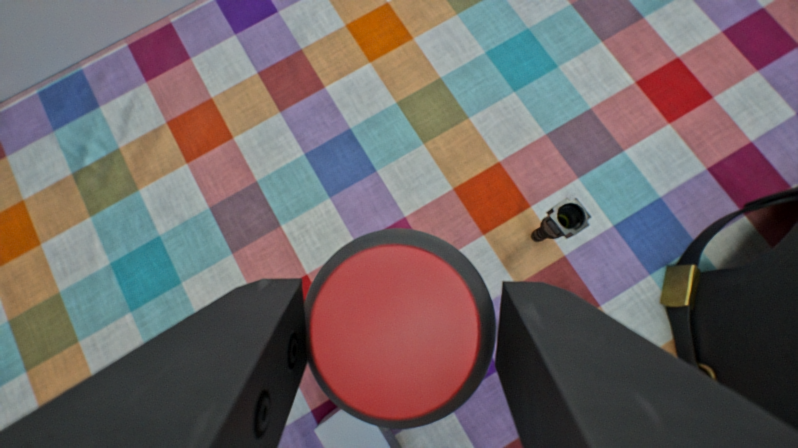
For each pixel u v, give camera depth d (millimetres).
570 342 77
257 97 293
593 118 277
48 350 261
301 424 245
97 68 304
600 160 271
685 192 264
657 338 246
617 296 252
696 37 286
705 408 61
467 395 104
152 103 296
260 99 292
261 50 301
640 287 252
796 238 192
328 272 110
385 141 281
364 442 215
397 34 298
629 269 255
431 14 300
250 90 294
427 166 276
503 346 100
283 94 292
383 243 110
